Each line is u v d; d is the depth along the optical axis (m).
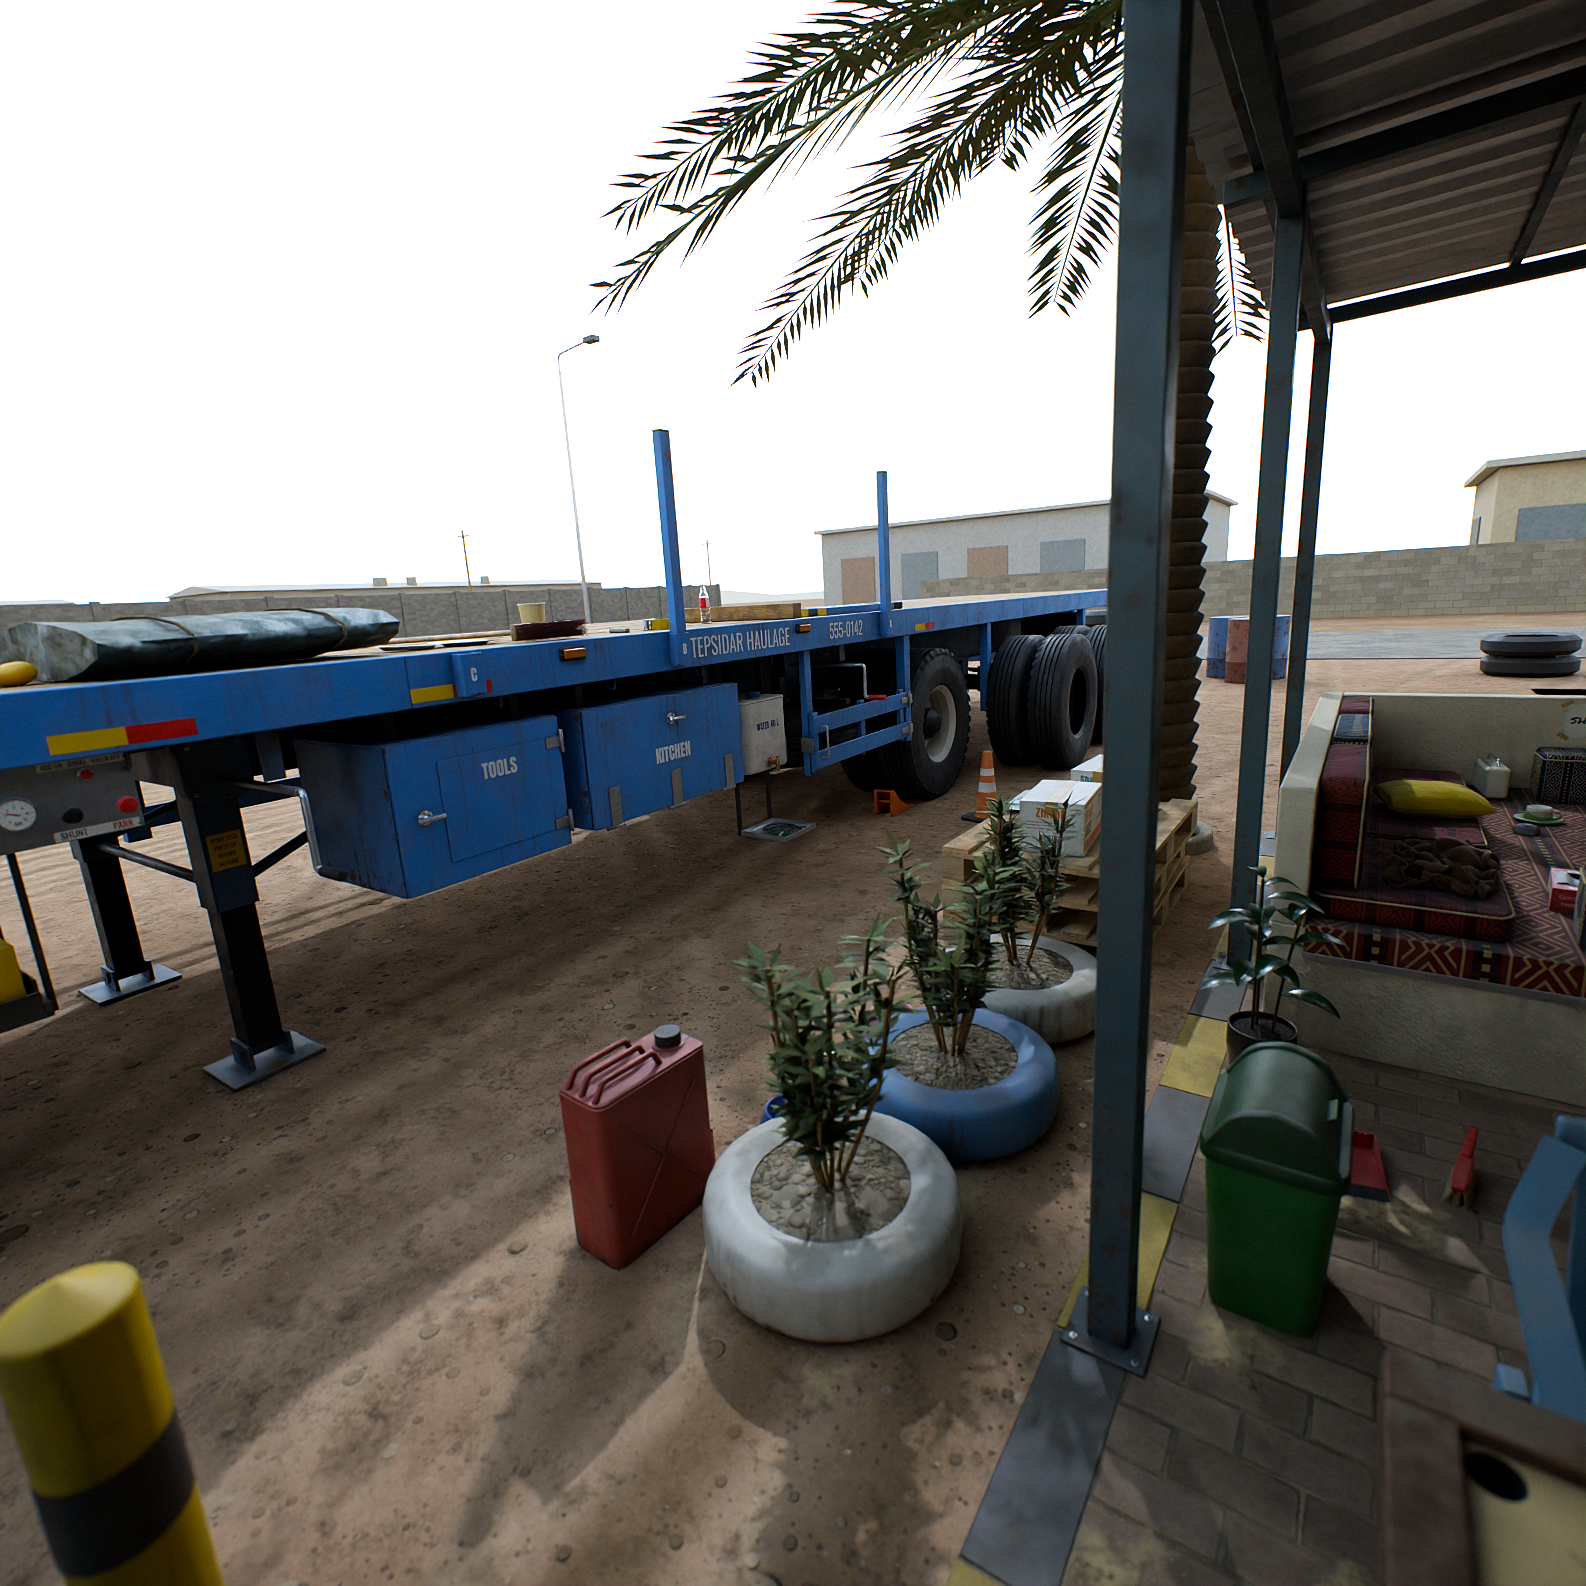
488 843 2.983
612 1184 1.887
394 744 2.688
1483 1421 0.791
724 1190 1.912
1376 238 3.461
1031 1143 2.246
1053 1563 1.309
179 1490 0.861
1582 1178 1.092
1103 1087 1.560
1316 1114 1.628
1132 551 1.329
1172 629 4.400
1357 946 2.534
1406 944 2.461
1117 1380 1.602
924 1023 2.641
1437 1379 0.834
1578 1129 1.089
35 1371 0.756
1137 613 1.345
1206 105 2.403
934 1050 2.451
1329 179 2.903
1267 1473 1.425
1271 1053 1.806
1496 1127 2.257
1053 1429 1.516
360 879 2.913
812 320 5.767
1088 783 3.606
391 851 2.751
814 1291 1.661
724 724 4.034
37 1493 0.792
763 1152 2.056
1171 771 4.562
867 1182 1.921
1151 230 1.220
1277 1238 1.636
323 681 2.421
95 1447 0.790
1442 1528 0.706
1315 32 2.105
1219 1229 1.701
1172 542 4.315
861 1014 1.943
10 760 1.875
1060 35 4.507
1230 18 1.688
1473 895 2.536
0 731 1.857
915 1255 1.716
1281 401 2.767
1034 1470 1.448
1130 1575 1.290
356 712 2.508
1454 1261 1.833
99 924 3.544
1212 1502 1.385
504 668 2.925
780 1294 1.683
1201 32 2.073
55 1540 0.799
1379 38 2.163
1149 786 1.395
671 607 3.555
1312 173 2.608
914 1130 2.100
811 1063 1.654
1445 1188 2.044
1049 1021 2.709
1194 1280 1.822
